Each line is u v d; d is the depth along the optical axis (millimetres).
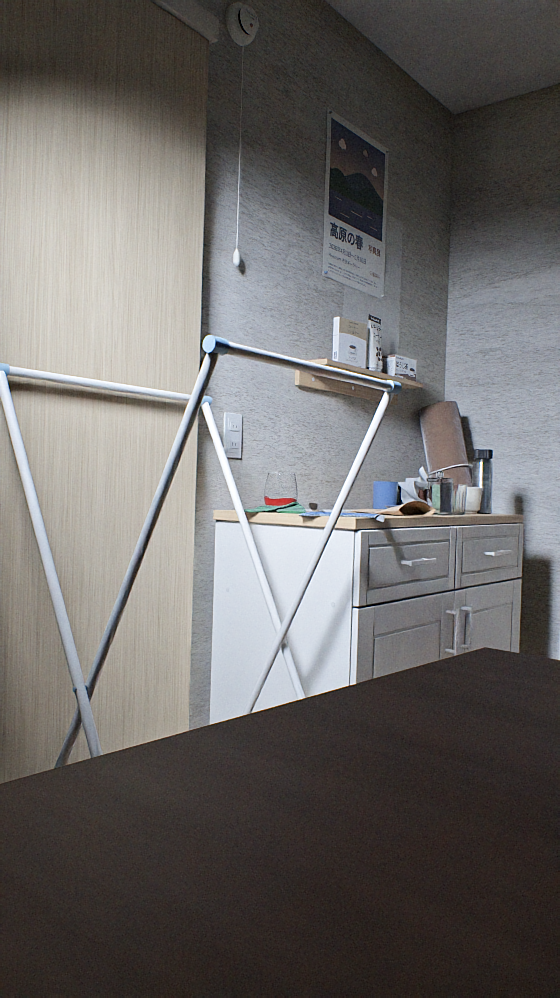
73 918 199
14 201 1522
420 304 2899
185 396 1865
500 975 181
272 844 243
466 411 3017
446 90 2878
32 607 1585
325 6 2374
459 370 3037
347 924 200
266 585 1792
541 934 198
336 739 348
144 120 1771
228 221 2070
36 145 1556
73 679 1323
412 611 1959
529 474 2860
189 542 1930
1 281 1506
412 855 239
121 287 1736
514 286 2901
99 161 1677
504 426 2921
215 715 2030
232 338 2098
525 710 404
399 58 2675
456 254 3048
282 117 2231
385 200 2675
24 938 189
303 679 1853
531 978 180
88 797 275
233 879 221
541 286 2838
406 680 460
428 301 2946
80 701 1312
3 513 1527
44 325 1585
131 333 1763
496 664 512
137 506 1794
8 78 1503
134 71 1744
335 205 2446
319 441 2427
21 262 1539
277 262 2236
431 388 2988
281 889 216
